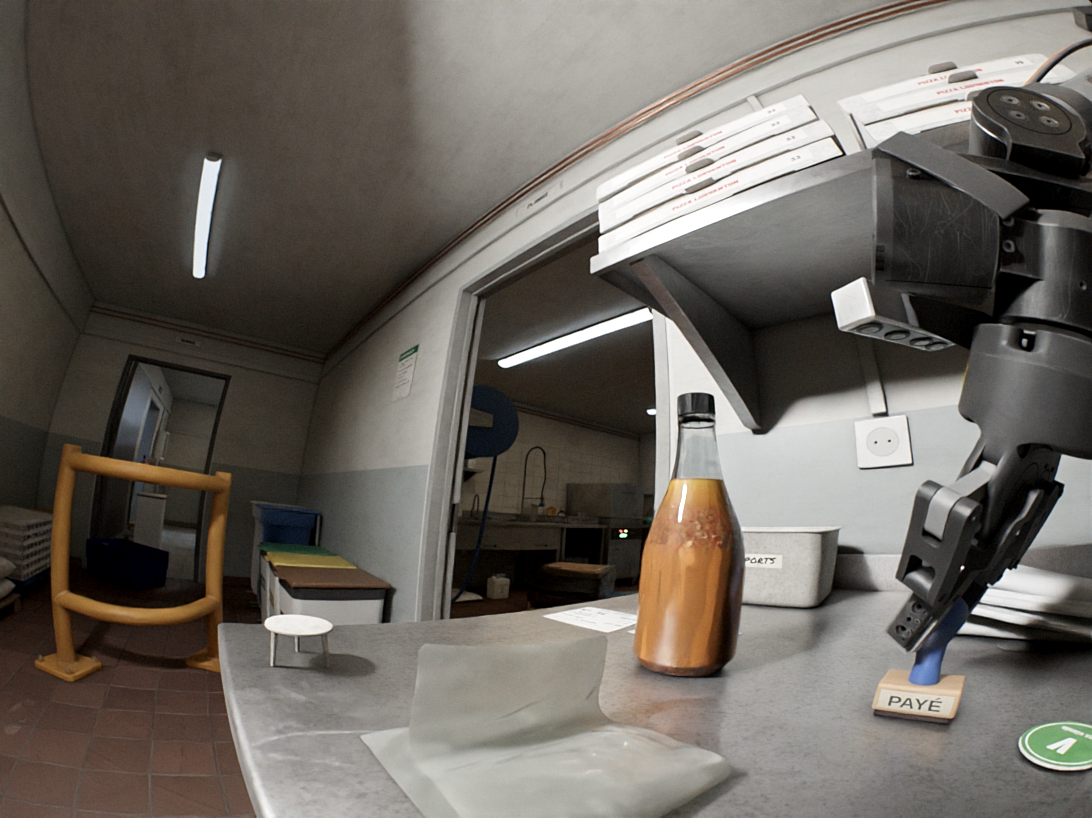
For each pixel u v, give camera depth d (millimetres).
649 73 913
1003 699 93
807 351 618
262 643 220
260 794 76
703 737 143
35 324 1485
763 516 622
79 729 531
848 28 468
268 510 2335
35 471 1849
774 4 524
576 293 2495
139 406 3039
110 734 591
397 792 96
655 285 516
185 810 436
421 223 1845
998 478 93
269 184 1455
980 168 77
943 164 89
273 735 117
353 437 2365
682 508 262
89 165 991
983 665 139
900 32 372
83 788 316
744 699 181
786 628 320
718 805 88
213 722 910
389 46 816
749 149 361
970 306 403
